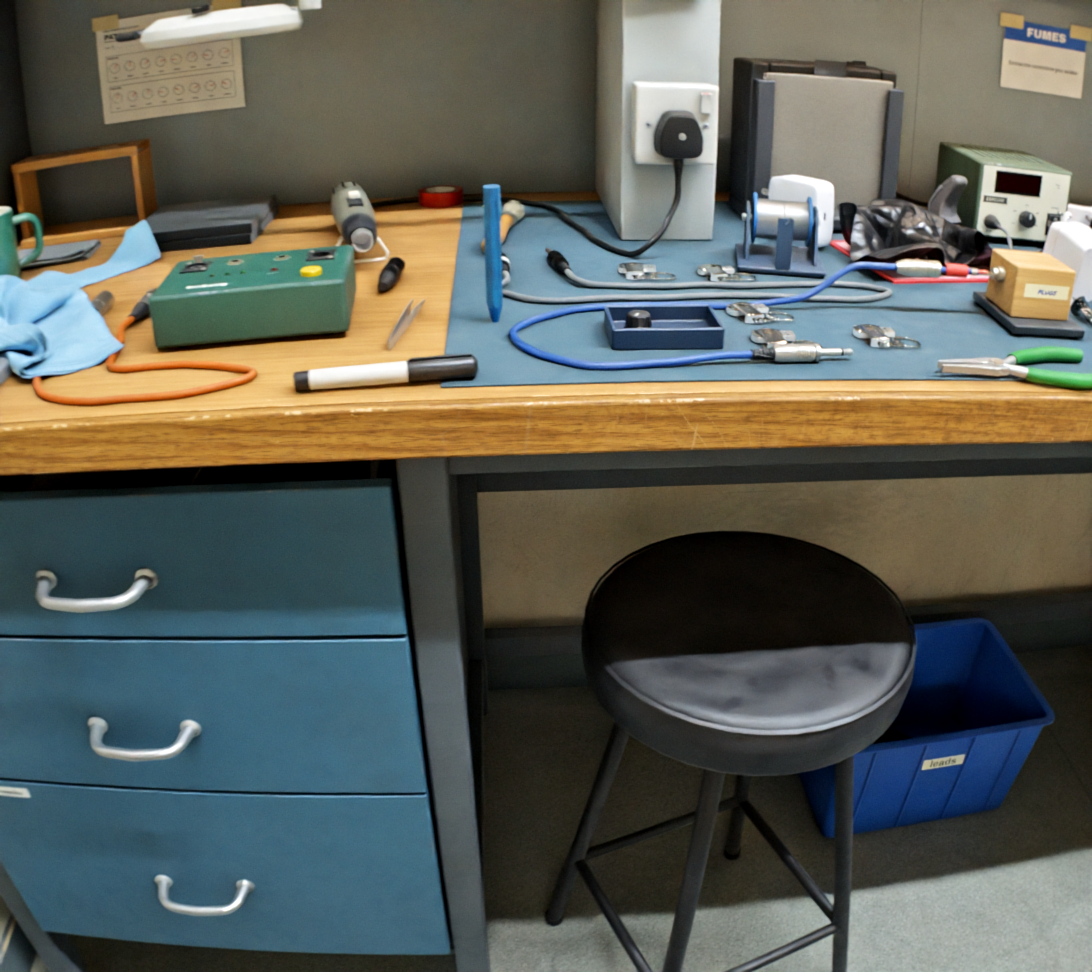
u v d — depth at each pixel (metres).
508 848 1.423
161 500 0.743
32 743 0.876
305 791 0.913
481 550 1.610
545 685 1.746
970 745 1.321
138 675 0.833
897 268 0.814
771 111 1.036
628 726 0.858
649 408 0.678
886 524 1.622
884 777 1.337
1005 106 1.227
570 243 1.035
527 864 1.395
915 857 1.363
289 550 0.771
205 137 1.216
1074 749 1.534
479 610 1.561
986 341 0.783
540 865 1.393
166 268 1.018
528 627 1.622
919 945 1.216
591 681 0.905
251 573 0.781
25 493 0.745
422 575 0.800
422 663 0.847
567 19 1.165
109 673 0.831
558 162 1.264
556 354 0.746
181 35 0.801
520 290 0.889
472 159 1.257
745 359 0.736
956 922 1.244
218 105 1.193
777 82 1.026
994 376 0.714
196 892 0.999
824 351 0.728
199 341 0.776
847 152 1.074
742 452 0.761
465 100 1.215
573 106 1.226
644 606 0.934
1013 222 1.074
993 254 0.832
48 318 0.881
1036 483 1.595
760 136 1.050
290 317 0.776
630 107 0.968
